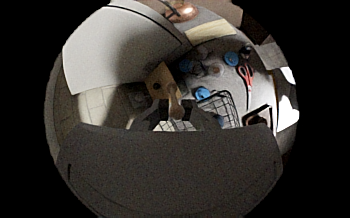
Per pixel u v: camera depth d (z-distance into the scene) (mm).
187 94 362
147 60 229
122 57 153
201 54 223
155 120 66
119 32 71
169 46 200
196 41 229
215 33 165
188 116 72
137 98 317
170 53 245
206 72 277
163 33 133
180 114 52
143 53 185
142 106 356
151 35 126
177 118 53
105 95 235
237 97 235
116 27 53
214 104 289
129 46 130
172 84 120
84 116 149
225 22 96
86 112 159
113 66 161
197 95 317
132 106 323
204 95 300
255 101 185
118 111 265
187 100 73
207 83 292
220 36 161
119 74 214
